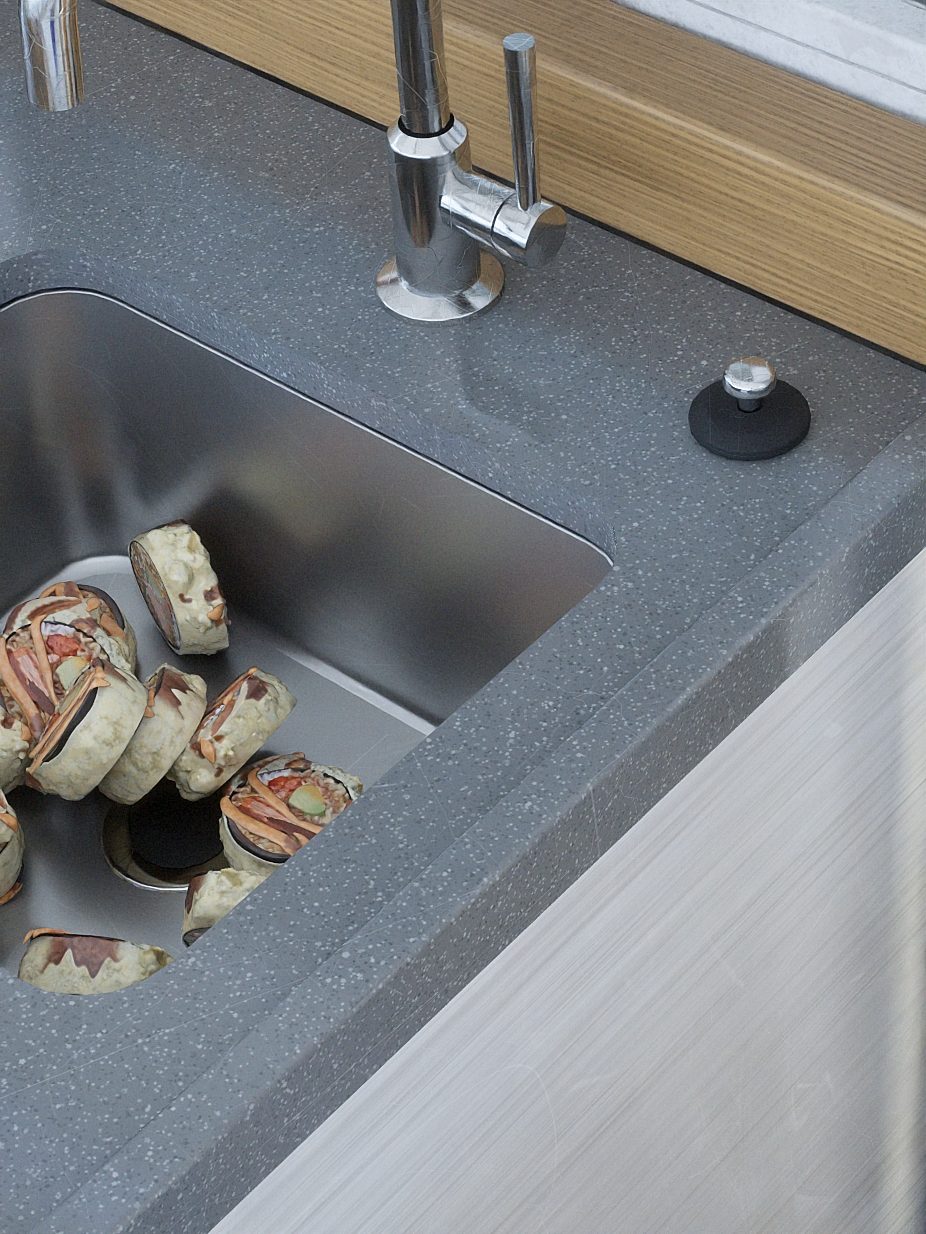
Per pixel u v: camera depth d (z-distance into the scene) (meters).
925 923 1.346
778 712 1.143
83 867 1.278
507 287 1.266
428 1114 1.062
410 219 1.229
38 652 1.304
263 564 1.345
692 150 1.226
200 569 1.326
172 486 1.360
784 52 1.242
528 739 1.083
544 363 1.230
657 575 1.138
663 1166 1.236
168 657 1.363
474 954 1.038
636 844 1.098
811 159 1.196
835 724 1.187
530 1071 1.109
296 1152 1.002
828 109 1.219
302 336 1.252
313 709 1.334
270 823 1.257
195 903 1.188
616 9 1.279
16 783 1.292
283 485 1.303
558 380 1.222
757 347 1.228
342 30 1.329
